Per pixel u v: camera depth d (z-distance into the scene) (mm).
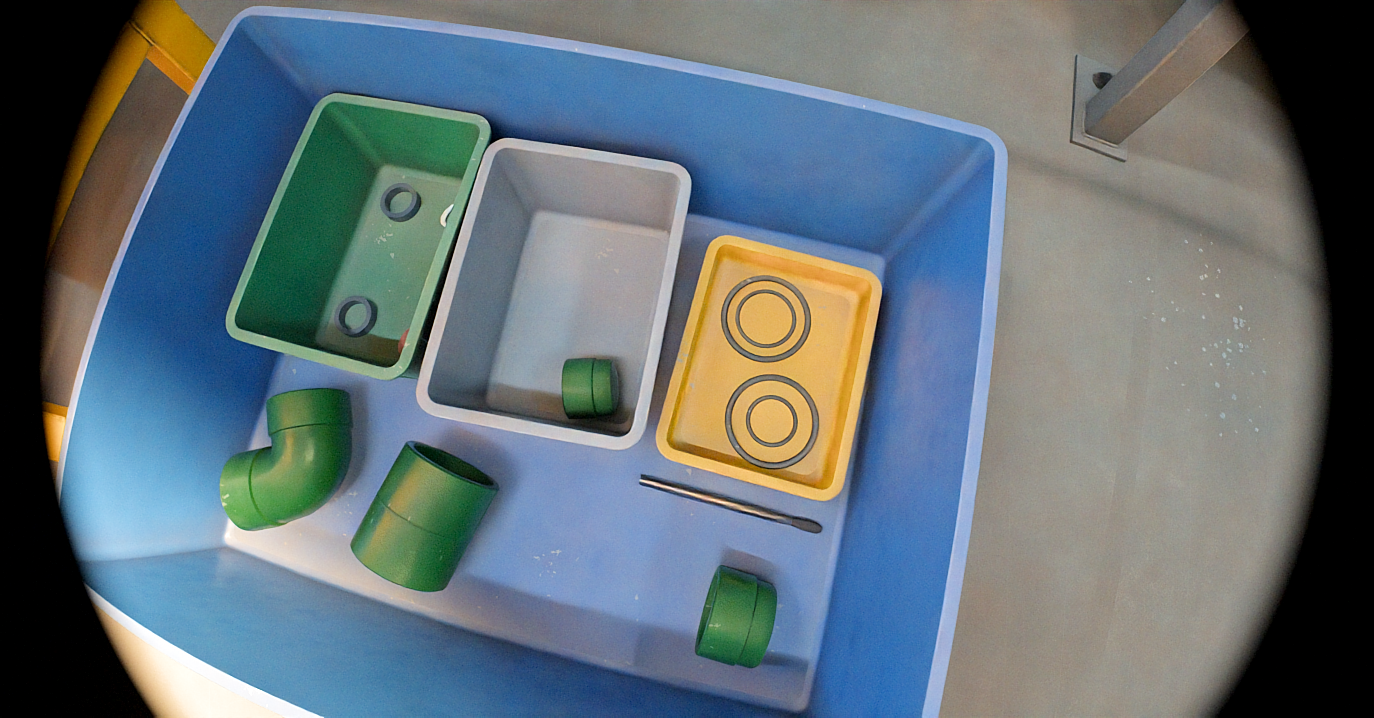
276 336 398
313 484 378
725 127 356
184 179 324
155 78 522
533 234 466
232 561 384
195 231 342
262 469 371
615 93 348
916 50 519
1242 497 423
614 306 453
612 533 417
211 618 290
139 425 323
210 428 385
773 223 458
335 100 400
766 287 456
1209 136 504
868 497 382
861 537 376
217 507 402
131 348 309
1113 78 458
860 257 466
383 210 462
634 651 398
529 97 370
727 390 437
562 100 366
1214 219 482
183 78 389
